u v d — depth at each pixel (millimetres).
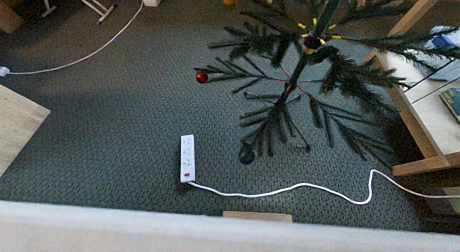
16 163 822
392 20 1553
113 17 1551
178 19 1539
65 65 1189
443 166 616
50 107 1003
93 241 78
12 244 77
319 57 347
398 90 803
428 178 796
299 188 769
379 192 762
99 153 852
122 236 79
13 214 85
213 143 885
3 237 79
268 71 1180
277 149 869
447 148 629
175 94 1062
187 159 798
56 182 776
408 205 734
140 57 1252
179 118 967
